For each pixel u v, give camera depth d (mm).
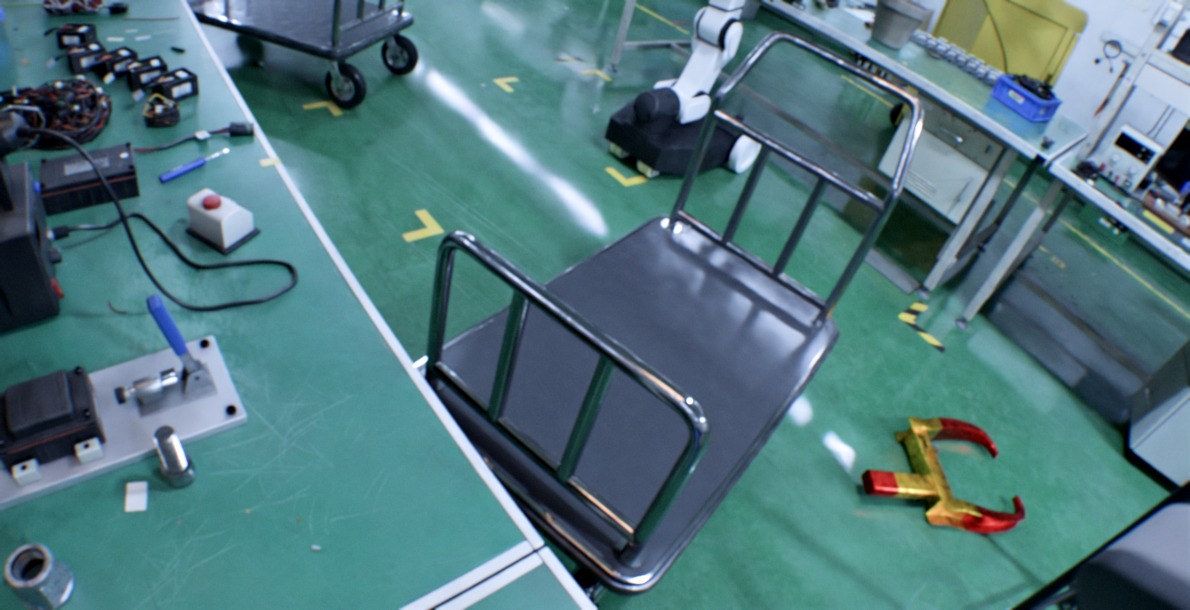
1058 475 1910
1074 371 2435
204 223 741
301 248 790
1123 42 3674
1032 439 2028
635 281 1727
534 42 3793
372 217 2166
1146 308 3164
